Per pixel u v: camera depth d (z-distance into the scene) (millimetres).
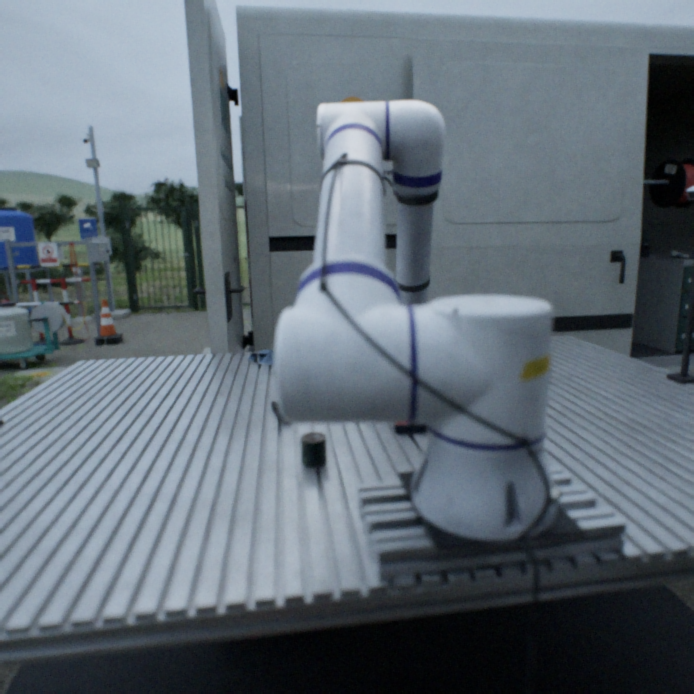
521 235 2460
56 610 563
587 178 2464
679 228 3700
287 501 788
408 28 2352
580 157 2444
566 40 2464
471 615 1411
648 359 2917
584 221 2493
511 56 2333
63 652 565
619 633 1332
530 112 2378
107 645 572
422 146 1006
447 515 620
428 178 1055
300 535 698
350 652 1295
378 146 957
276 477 868
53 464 935
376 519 662
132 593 589
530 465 612
